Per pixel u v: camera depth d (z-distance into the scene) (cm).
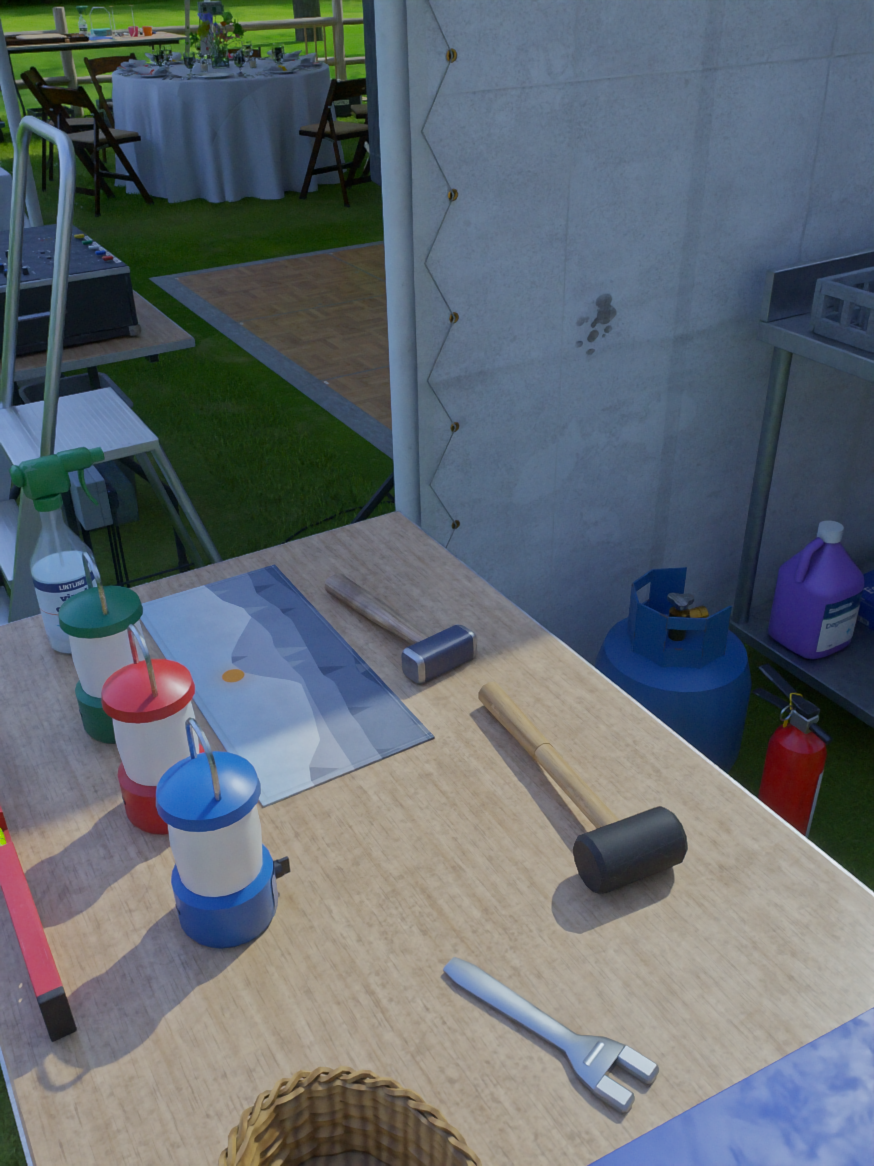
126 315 249.1
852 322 201.7
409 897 101.7
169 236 645.1
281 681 131.1
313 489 346.1
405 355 179.6
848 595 220.9
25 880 97.5
